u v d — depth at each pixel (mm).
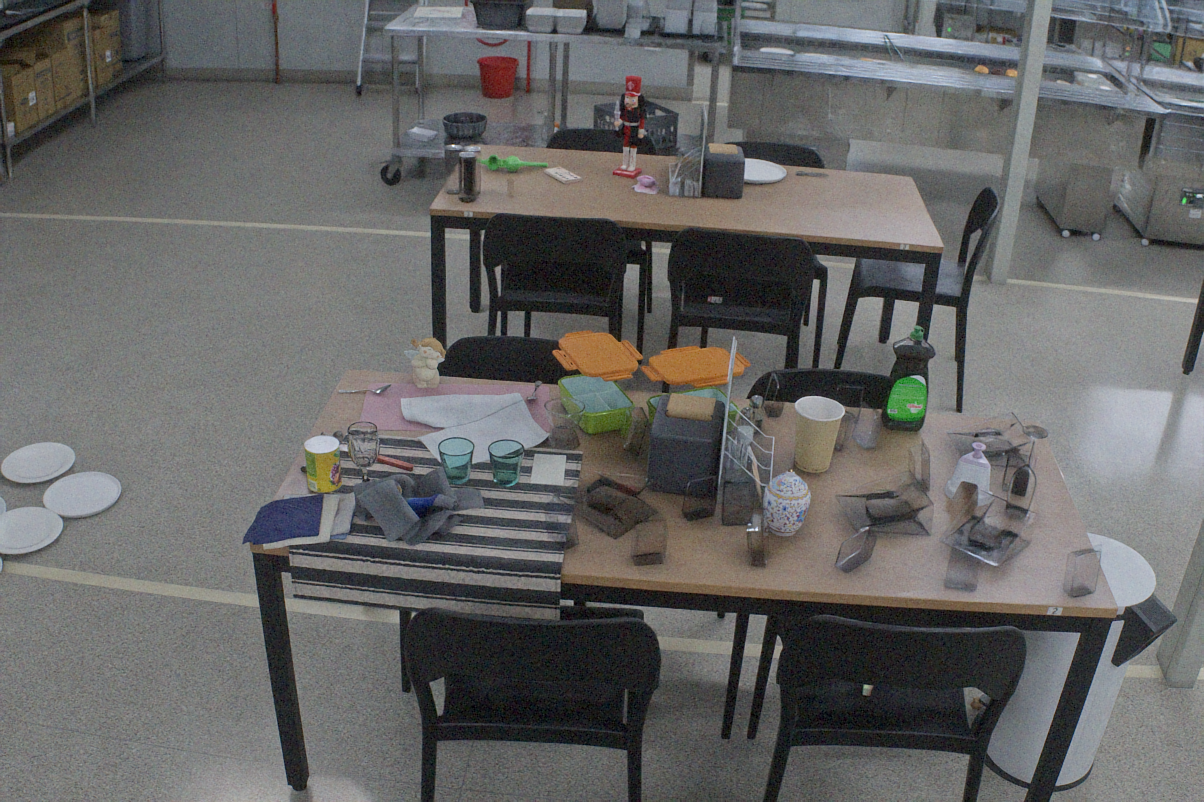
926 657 2279
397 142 6618
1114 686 2798
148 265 5639
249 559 3653
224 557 3652
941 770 2998
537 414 3017
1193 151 6177
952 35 10700
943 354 5163
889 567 2517
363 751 2975
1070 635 2716
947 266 4822
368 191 6653
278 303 5304
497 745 3027
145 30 8483
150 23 8662
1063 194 6513
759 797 2906
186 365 4751
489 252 4217
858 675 2331
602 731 2455
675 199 4484
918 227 4372
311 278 5561
